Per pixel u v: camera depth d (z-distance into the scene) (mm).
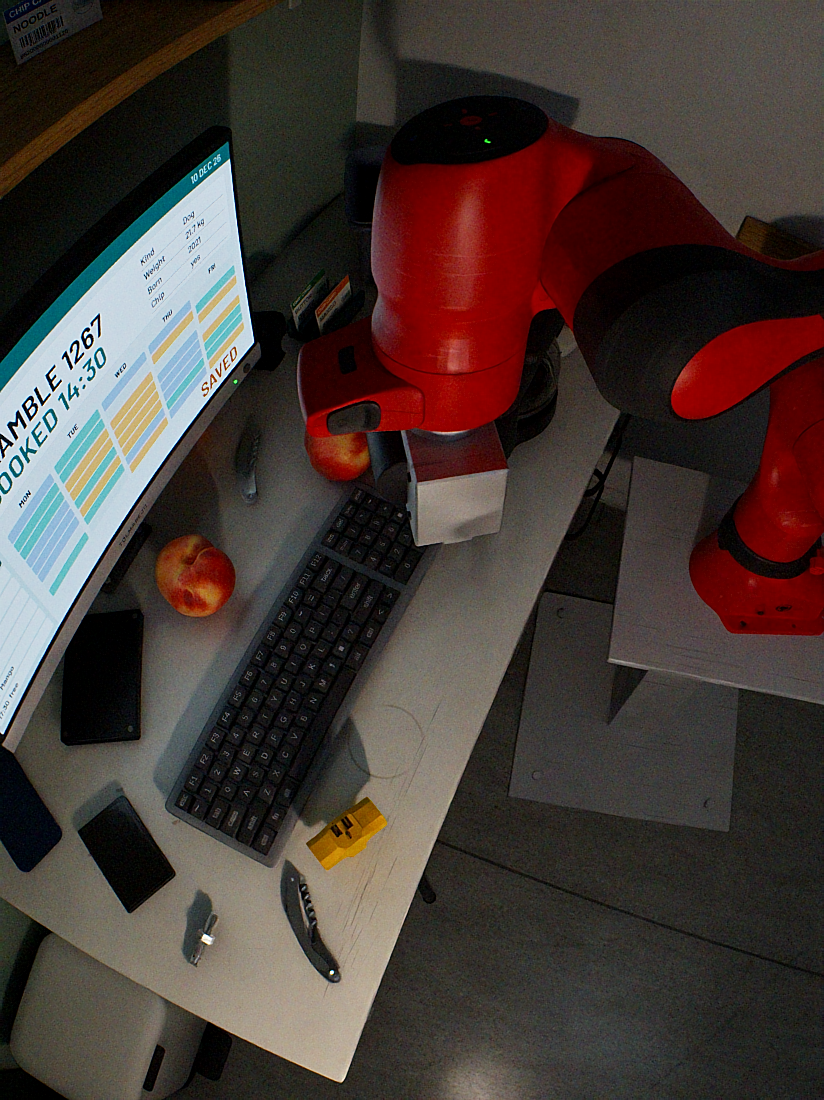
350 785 794
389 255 329
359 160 980
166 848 719
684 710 1726
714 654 1097
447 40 860
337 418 401
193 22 370
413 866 779
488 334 378
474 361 386
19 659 586
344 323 991
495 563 924
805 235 1026
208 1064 1207
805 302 342
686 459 1566
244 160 812
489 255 327
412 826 794
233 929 709
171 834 726
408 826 793
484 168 287
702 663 1088
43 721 725
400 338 375
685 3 742
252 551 859
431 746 829
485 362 390
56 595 619
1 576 521
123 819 707
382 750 815
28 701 621
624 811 1614
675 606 1110
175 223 546
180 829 731
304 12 710
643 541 1137
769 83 820
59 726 729
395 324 370
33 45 325
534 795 1584
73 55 338
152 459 705
